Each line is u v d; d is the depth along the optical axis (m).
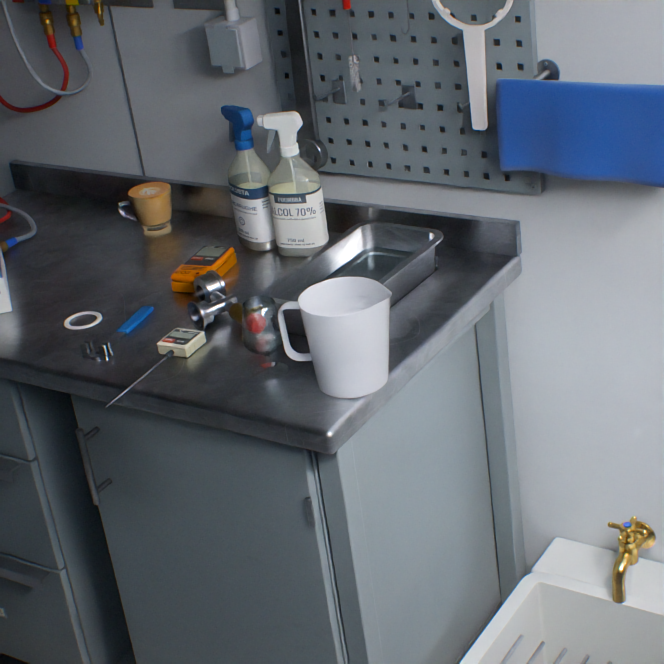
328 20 2.309
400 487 2.235
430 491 2.328
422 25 2.216
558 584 2.455
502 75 2.179
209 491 2.129
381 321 1.931
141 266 2.486
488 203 2.329
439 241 2.265
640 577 2.446
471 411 2.417
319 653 2.165
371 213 2.448
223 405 1.997
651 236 2.191
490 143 2.248
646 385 2.326
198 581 2.250
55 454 2.400
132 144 2.719
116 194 2.779
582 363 2.376
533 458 2.533
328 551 2.072
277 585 2.144
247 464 2.052
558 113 2.083
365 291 2.000
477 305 2.219
